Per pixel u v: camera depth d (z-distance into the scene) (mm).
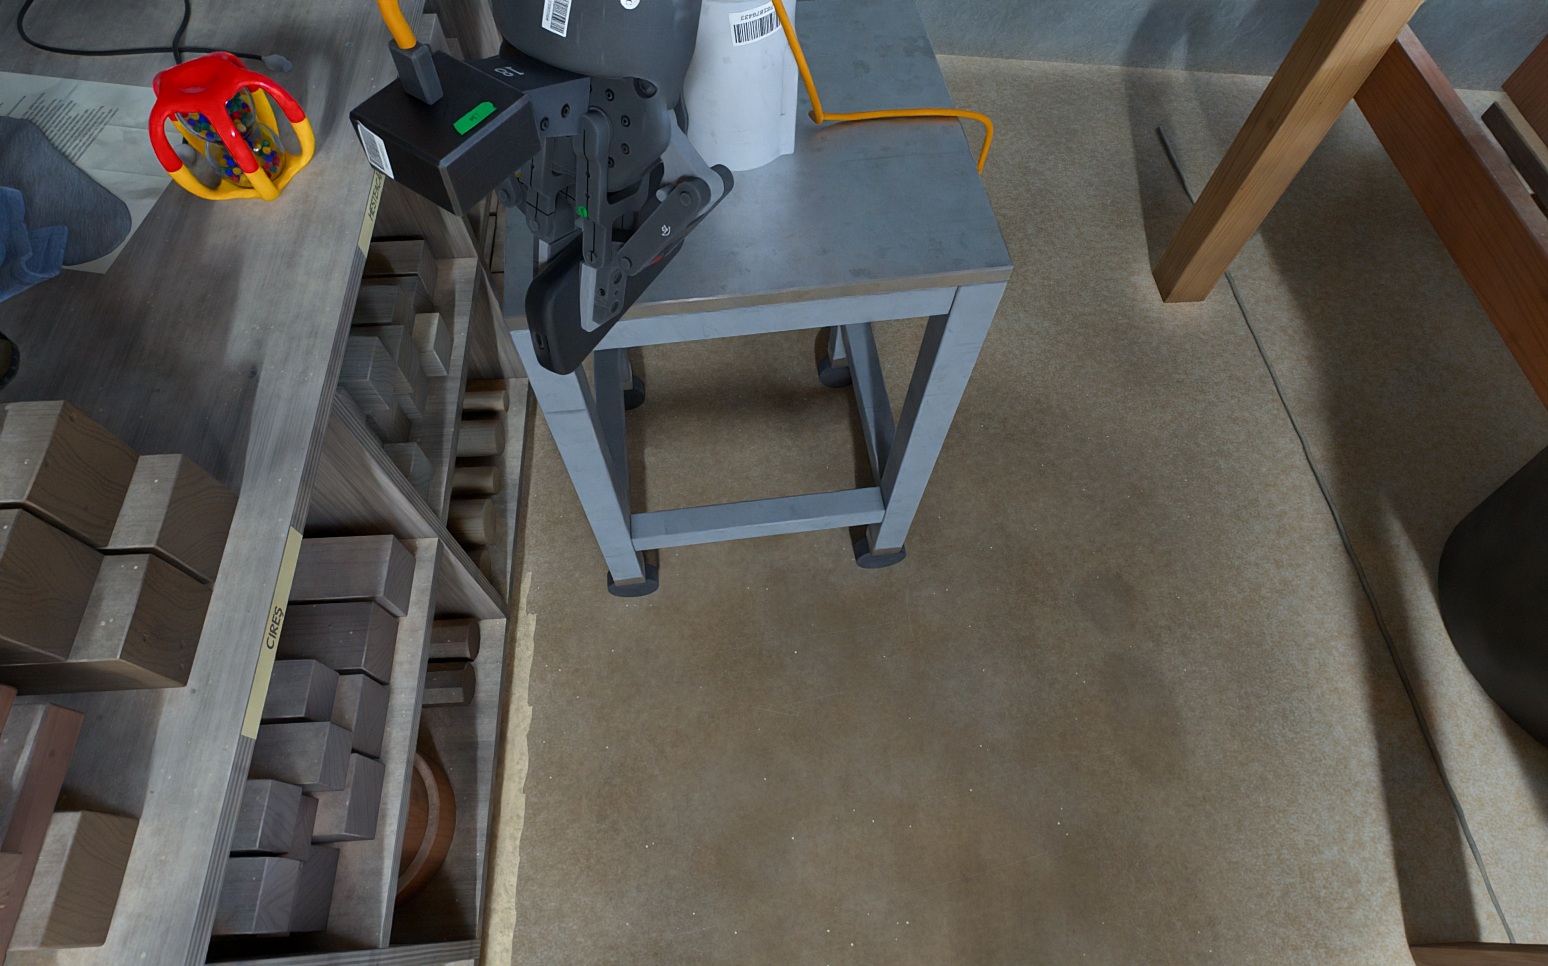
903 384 1319
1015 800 1017
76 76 748
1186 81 1670
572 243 380
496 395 1174
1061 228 1479
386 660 746
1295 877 972
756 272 616
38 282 621
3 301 620
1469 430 1265
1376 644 1106
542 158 336
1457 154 903
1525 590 972
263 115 681
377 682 741
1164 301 1388
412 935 877
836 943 945
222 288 624
